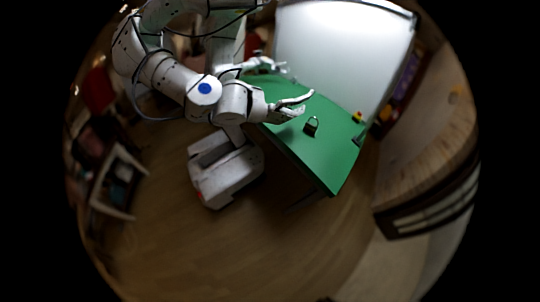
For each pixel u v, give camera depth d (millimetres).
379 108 253
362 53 319
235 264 487
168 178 827
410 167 464
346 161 337
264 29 2693
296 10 355
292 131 399
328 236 685
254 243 638
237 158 696
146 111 1802
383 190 783
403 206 394
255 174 722
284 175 1073
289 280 420
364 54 312
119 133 471
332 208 869
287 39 668
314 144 369
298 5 299
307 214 833
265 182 1005
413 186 322
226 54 264
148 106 2054
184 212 670
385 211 594
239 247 596
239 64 542
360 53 330
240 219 757
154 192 668
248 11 84
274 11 1470
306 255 579
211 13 66
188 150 680
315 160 324
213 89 161
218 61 268
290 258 565
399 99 940
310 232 722
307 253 591
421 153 336
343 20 223
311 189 775
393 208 501
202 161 696
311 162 317
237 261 509
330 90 711
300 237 693
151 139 1121
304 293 311
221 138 792
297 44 644
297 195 949
